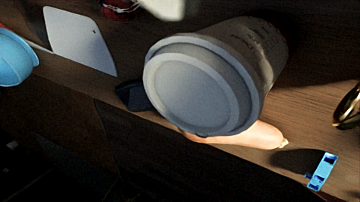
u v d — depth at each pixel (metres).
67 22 0.432
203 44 0.174
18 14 0.506
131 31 0.368
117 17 0.327
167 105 0.224
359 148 0.289
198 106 0.204
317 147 0.318
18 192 4.887
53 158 4.800
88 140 3.347
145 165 2.883
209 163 2.176
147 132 2.421
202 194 2.571
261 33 0.208
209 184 2.382
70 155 4.134
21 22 0.519
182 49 0.178
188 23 0.309
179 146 2.268
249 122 0.194
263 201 2.088
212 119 0.204
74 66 0.512
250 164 1.897
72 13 0.411
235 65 0.170
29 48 0.547
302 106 0.295
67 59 0.510
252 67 0.181
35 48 0.553
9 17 0.532
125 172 3.332
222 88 0.173
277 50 0.212
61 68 0.546
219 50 0.170
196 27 0.306
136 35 0.368
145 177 3.084
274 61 0.206
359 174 0.310
